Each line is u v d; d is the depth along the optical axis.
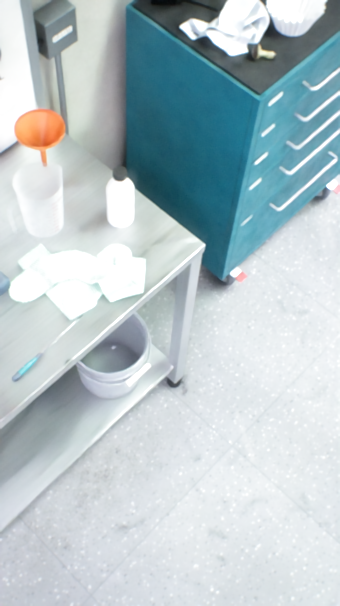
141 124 2.284
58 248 1.778
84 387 2.310
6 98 1.791
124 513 2.275
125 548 2.225
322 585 2.195
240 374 2.514
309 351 2.565
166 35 1.935
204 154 2.143
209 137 2.075
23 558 2.204
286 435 2.414
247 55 1.899
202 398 2.467
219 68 1.883
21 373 1.604
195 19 1.957
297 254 2.761
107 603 2.151
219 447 2.386
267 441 2.401
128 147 2.427
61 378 2.322
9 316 1.683
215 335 2.584
